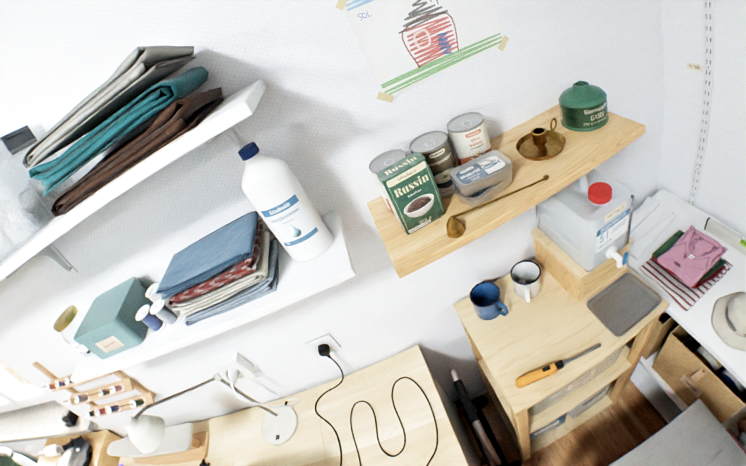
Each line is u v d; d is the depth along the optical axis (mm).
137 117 371
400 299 872
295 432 842
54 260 591
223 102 502
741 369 393
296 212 545
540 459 949
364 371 956
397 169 524
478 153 590
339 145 649
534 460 958
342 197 699
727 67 528
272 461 772
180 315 548
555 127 612
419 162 515
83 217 378
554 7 607
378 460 691
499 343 741
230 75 550
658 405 849
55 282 638
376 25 562
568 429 945
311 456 757
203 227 663
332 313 844
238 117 374
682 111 736
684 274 609
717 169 669
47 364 753
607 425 920
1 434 928
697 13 548
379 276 818
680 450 419
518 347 707
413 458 665
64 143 387
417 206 546
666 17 650
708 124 651
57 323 555
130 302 588
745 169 567
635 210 922
